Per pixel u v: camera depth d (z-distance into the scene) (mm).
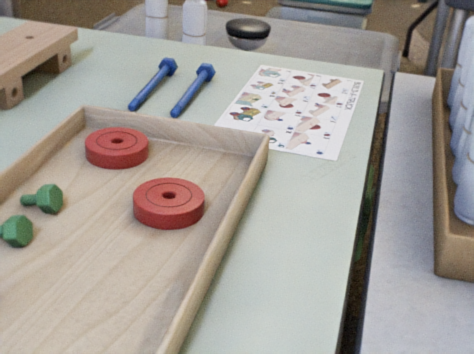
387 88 1140
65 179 594
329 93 822
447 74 812
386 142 717
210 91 806
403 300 484
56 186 544
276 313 463
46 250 502
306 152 679
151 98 776
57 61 817
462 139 614
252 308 466
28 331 426
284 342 438
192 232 534
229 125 724
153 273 485
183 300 424
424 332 455
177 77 839
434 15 3950
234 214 529
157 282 477
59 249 504
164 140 671
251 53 936
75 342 420
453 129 734
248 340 438
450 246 494
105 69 848
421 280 506
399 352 437
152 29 1252
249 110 762
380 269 515
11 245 500
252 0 3995
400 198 611
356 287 1662
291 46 1318
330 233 554
